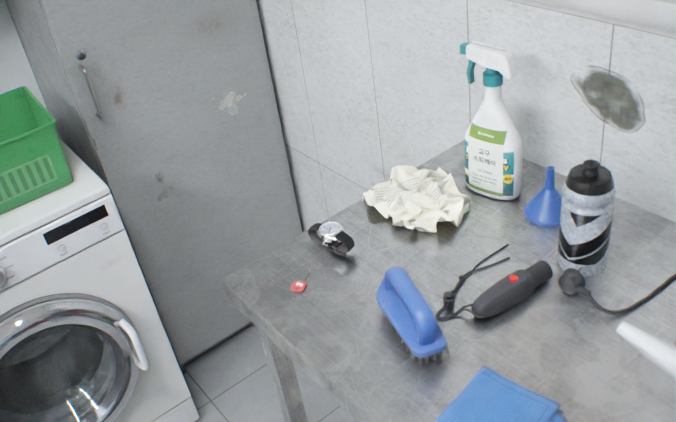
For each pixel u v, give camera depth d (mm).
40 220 1407
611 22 990
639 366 829
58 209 1427
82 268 1519
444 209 1130
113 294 1600
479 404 801
